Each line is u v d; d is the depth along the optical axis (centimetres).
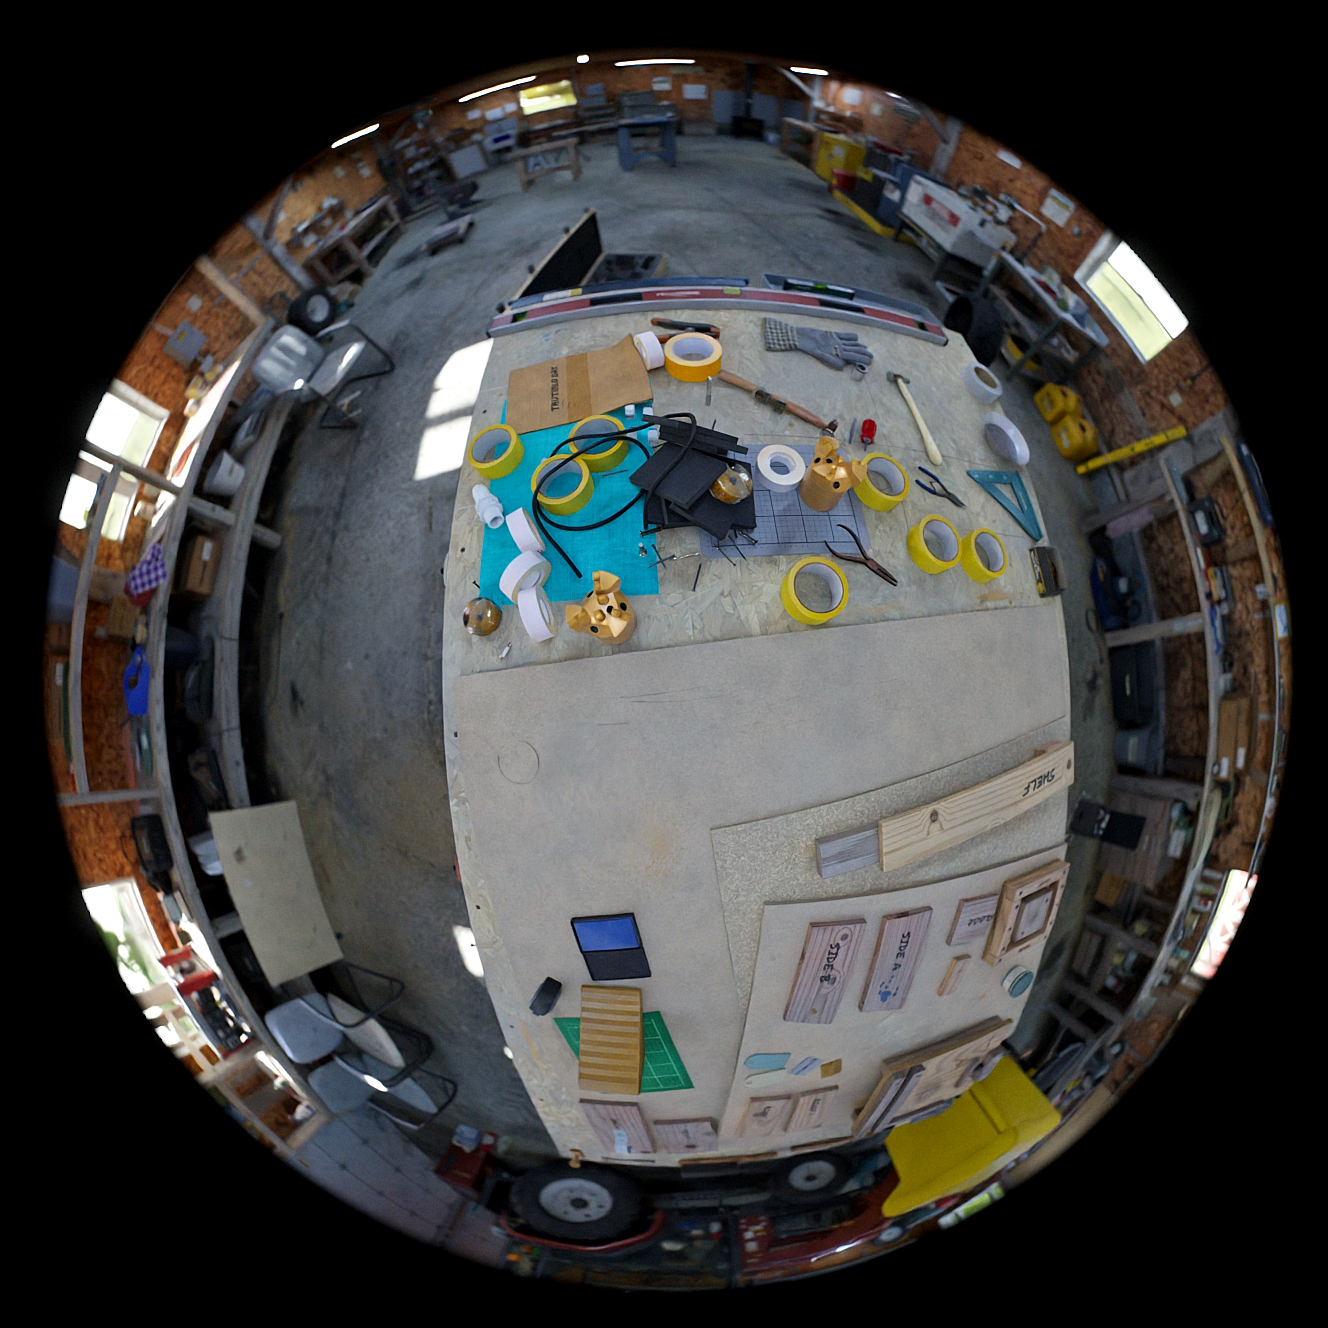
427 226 213.7
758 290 68.8
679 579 67.1
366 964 156.8
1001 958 50.4
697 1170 49.7
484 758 65.1
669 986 60.9
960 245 121.5
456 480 172.8
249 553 180.1
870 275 177.5
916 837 55.4
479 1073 148.9
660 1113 57.4
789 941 58.4
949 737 62.2
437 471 173.9
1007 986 50.7
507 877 63.5
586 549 67.9
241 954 91.2
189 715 108.0
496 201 209.8
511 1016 62.2
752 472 67.7
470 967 155.7
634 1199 92.9
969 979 55.0
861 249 181.1
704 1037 59.6
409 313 190.2
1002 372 168.4
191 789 122.7
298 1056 71.1
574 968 61.8
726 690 64.4
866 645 64.0
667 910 62.2
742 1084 55.5
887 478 66.6
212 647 123.1
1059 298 81.0
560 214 196.1
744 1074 55.8
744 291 68.9
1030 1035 129.2
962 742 62.0
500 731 65.3
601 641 65.1
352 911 159.6
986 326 116.7
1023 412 165.6
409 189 192.7
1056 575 61.9
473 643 67.8
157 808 66.9
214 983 54.2
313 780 165.6
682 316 71.8
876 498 62.9
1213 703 55.5
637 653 65.3
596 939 60.8
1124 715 137.4
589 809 63.9
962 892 57.2
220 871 100.0
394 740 165.0
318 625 171.4
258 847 129.0
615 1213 75.2
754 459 67.9
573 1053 60.0
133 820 45.6
